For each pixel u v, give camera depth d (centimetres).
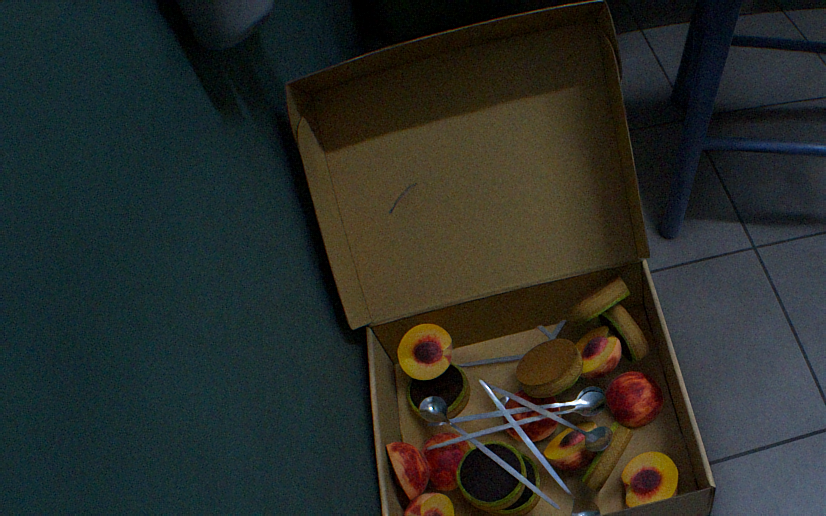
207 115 45.9
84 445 25.9
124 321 31.6
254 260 54.6
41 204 23.8
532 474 85.9
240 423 46.1
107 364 29.2
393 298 84.8
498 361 93.6
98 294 28.8
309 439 60.1
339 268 75.5
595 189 83.7
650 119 114.4
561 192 83.0
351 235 79.9
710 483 77.7
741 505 86.9
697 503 80.9
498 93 75.9
